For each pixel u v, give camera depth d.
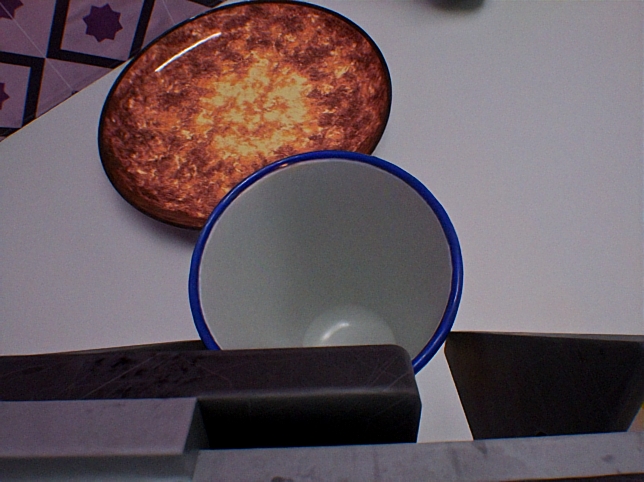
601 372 0.067
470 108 0.358
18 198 0.373
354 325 0.284
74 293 0.326
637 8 0.386
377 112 0.335
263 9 0.397
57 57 0.389
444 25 0.403
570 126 0.339
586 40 0.376
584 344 0.071
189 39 0.400
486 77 0.370
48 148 0.394
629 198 0.308
